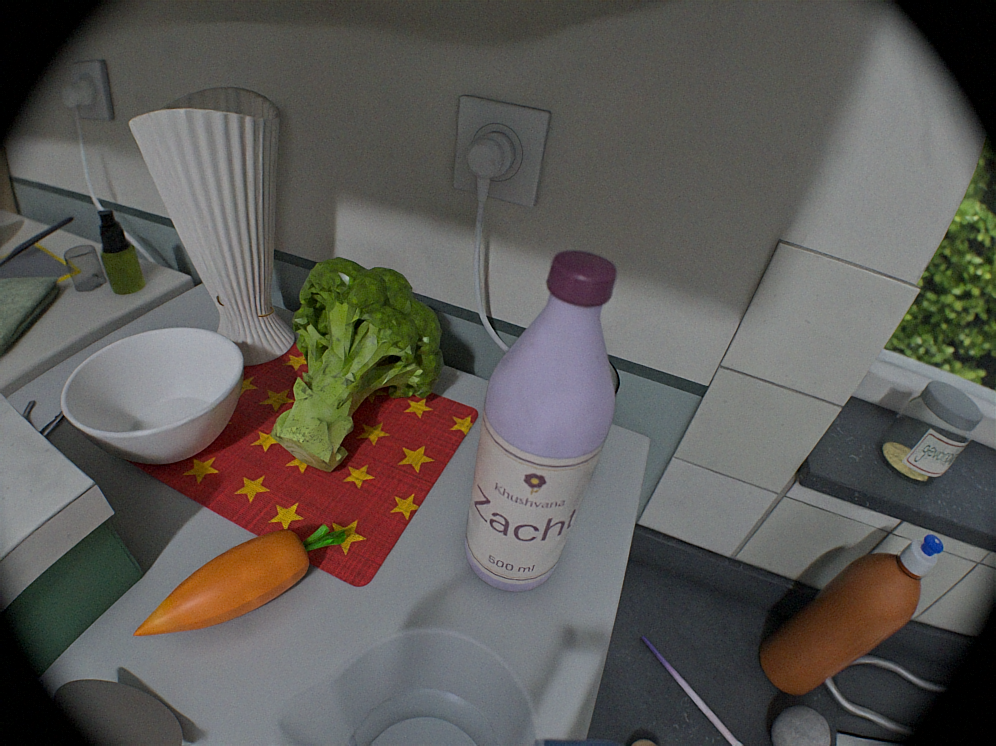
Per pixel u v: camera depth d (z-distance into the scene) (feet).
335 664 0.915
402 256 1.752
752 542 1.853
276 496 1.201
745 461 1.657
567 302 0.691
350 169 1.630
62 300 1.755
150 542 1.050
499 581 1.059
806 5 0.938
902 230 1.113
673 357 1.570
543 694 0.921
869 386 1.864
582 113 1.268
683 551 1.971
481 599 1.067
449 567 1.120
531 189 1.400
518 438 0.789
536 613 1.057
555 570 1.147
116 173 2.094
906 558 1.279
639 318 1.539
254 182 1.263
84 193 2.277
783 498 1.684
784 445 1.563
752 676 1.743
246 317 1.533
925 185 1.034
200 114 1.052
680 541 1.994
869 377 1.845
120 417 1.245
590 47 1.168
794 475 1.623
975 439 1.778
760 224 1.251
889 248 1.149
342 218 1.758
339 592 1.036
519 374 0.768
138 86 1.758
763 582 1.900
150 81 1.722
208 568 0.898
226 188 1.214
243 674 0.869
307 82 1.502
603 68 1.186
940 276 7.086
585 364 0.738
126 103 1.831
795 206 1.192
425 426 1.466
